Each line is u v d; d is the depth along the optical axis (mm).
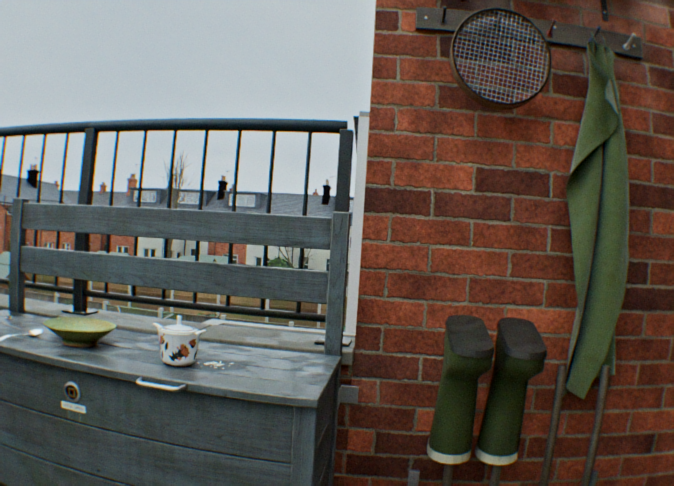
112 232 1510
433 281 1486
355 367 1507
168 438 1058
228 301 1640
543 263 1455
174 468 1057
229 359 1266
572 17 1442
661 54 1411
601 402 1274
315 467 1055
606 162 1329
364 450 1503
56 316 1594
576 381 1357
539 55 1455
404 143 1495
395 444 1495
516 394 1260
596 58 1351
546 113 1453
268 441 1036
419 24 1471
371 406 1502
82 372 1079
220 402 1046
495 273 1469
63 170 1705
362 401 1505
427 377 1487
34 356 1064
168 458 1058
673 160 1410
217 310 1640
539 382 1454
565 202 1448
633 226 1426
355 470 1506
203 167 1650
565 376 1292
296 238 1453
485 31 1451
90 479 1080
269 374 1156
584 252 1329
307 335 1710
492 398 1295
